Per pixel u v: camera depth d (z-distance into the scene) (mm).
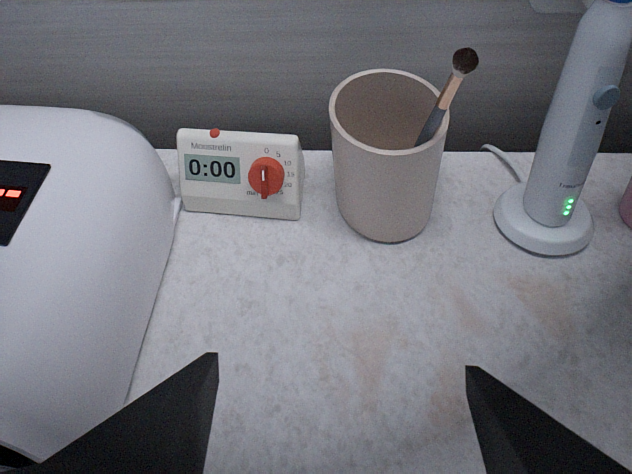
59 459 76
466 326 316
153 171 362
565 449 78
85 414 262
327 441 279
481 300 327
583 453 77
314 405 293
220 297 345
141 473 73
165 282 357
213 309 340
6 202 305
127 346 305
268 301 340
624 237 348
